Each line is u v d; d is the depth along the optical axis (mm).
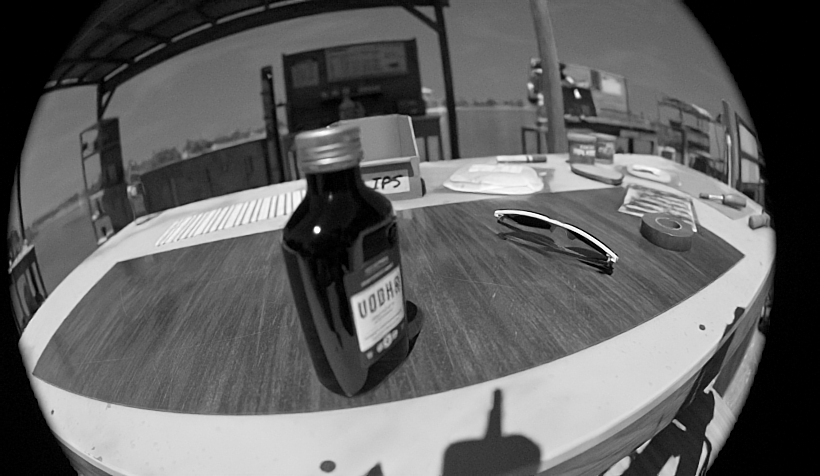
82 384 170
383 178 547
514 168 600
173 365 214
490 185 556
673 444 197
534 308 246
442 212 476
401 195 560
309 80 3203
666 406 168
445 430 160
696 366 145
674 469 163
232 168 2802
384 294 180
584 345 196
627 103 3821
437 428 162
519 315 241
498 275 300
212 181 2809
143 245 530
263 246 430
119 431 140
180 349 233
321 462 146
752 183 1397
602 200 472
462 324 242
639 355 174
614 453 173
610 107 3838
